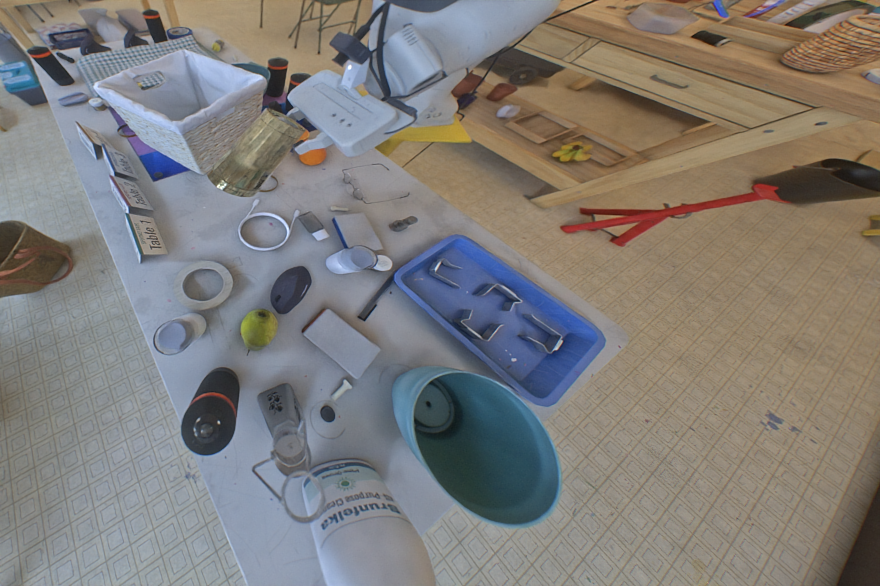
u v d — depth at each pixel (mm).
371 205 558
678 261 1223
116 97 449
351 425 346
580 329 404
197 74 588
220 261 478
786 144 1731
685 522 747
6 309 1052
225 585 671
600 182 1138
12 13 1827
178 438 834
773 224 1354
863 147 1725
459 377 345
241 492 309
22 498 753
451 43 244
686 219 1364
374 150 658
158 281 455
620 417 883
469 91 1539
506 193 1447
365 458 328
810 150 1699
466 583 679
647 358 987
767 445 847
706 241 1288
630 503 767
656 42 815
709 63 764
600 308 1092
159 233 509
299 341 404
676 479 798
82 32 1891
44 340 989
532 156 1295
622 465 814
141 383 916
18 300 1073
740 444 847
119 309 1059
